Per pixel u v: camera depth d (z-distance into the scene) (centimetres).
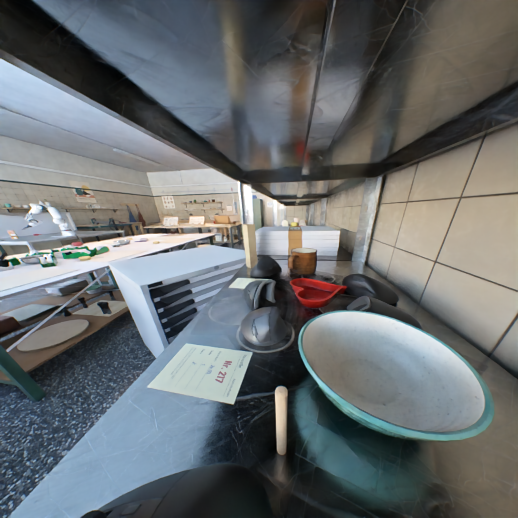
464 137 27.9
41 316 143.0
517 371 21.9
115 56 13.8
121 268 95.3
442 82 17.6
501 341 23.7
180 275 83.1
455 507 11.9
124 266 98.9
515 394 19.0
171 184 718.9
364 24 10.7
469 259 28.3
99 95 16.9
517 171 22.4
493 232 25.0
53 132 356.2
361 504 12.2
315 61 14.7
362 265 63.9
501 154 24.2
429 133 29.6
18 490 63.4
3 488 64.0
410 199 43.0
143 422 17.3
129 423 17.2
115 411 18.3
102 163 550.3
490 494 12.4
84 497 12.8
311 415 17.5
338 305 37.6
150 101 19.4
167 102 19.7
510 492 12.5
